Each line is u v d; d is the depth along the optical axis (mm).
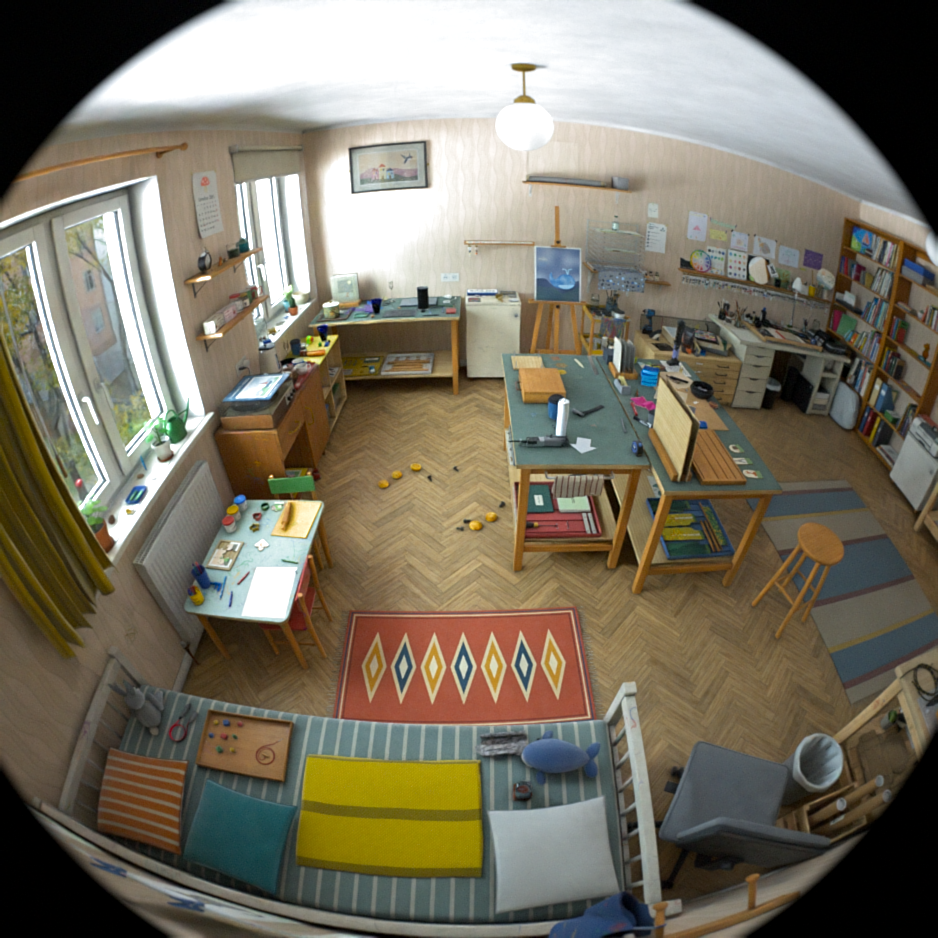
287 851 1152
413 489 3329
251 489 2826
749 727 1801
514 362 3098
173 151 1685
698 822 1170
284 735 1514
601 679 2140
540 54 1247
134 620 1764
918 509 2789
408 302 4227
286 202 3615
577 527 2697
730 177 3399
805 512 2978
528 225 3962
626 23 761
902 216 2555
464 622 2449
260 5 562
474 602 2559
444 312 4006
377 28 907
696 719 1895
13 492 973
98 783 1231
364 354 4729
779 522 2915
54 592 1147
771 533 2836
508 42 1109
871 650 1958
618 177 3413
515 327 4213
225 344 2678
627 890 1058
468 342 4319
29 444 1013
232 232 2546
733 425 2510
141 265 1915
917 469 2787
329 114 2663
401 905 1026
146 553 1819
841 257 3624
